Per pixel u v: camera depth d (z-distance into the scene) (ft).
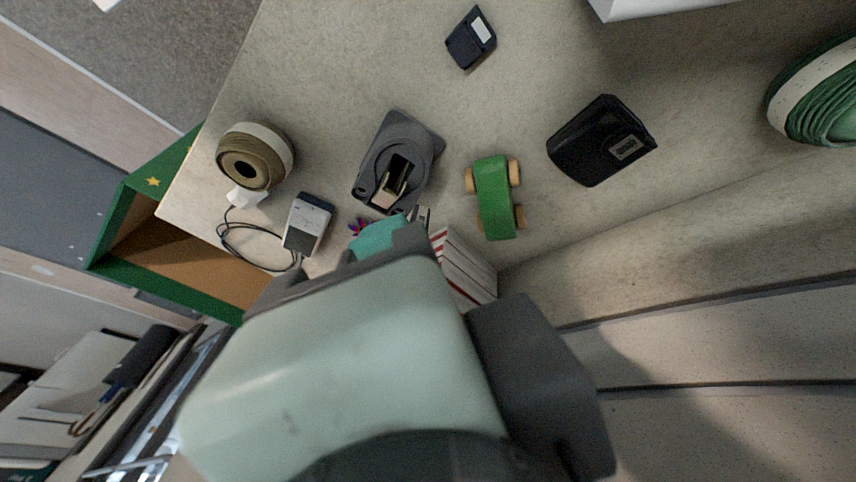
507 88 1.055
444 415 0.173
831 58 0.849
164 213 1.802
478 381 0.183
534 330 0.263
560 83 1.026
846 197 1.001
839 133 0.861
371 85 1.110
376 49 1.027
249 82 1.173
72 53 4.297
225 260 4.422
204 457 0.168
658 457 0.930
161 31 3.897
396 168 1.334
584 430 0.230
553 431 0.228
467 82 1.058
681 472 0.890
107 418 11.032
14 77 4.683
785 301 0.944
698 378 0.961
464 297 1.442
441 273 0.220
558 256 1.535
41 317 11.044
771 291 1.001
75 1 3.864
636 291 1.200
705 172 1.188
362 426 0.171
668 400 0.976
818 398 0.827
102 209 6.482
